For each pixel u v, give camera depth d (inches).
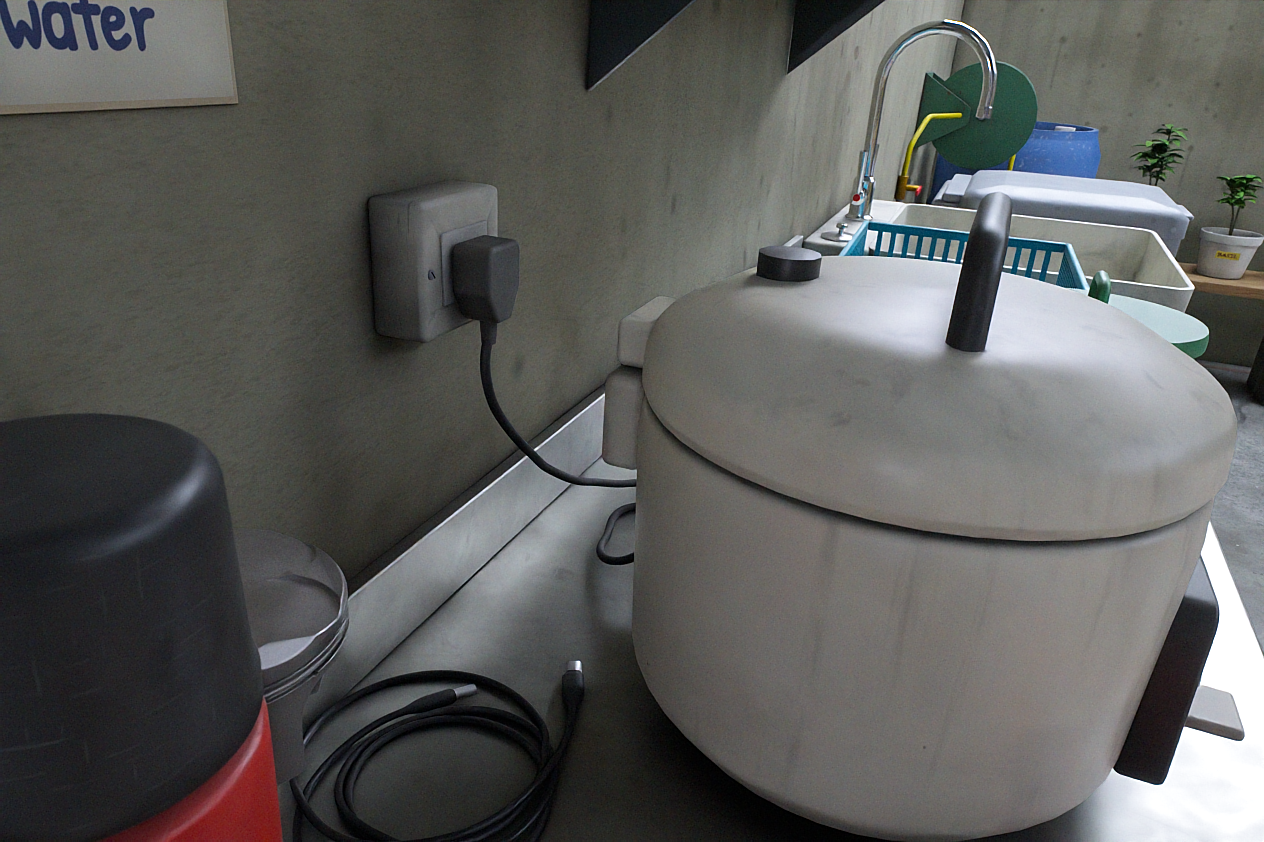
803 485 13.84
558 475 24.29
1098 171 152.61
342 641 12.22
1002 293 17.44
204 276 15.06
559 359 28.86
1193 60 142.93
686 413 15.39
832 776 15.53
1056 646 14.10
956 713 14.53
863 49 70.09
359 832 16.78
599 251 30.14
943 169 136.95
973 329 14.21
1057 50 148.93
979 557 13.40
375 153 18.48
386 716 19.38
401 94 18.89
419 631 22.52
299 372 17.65
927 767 15.02
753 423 14.21
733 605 15.44
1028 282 18.68
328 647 11.77
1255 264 149.11
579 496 29.48
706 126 38.06
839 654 14.55
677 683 17.30
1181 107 145.51
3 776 6.76
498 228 23.66
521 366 26.46
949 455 13.01
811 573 14.24
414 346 21.13
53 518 6.63
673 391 15.75
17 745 6.70
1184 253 152.16
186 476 7.41
